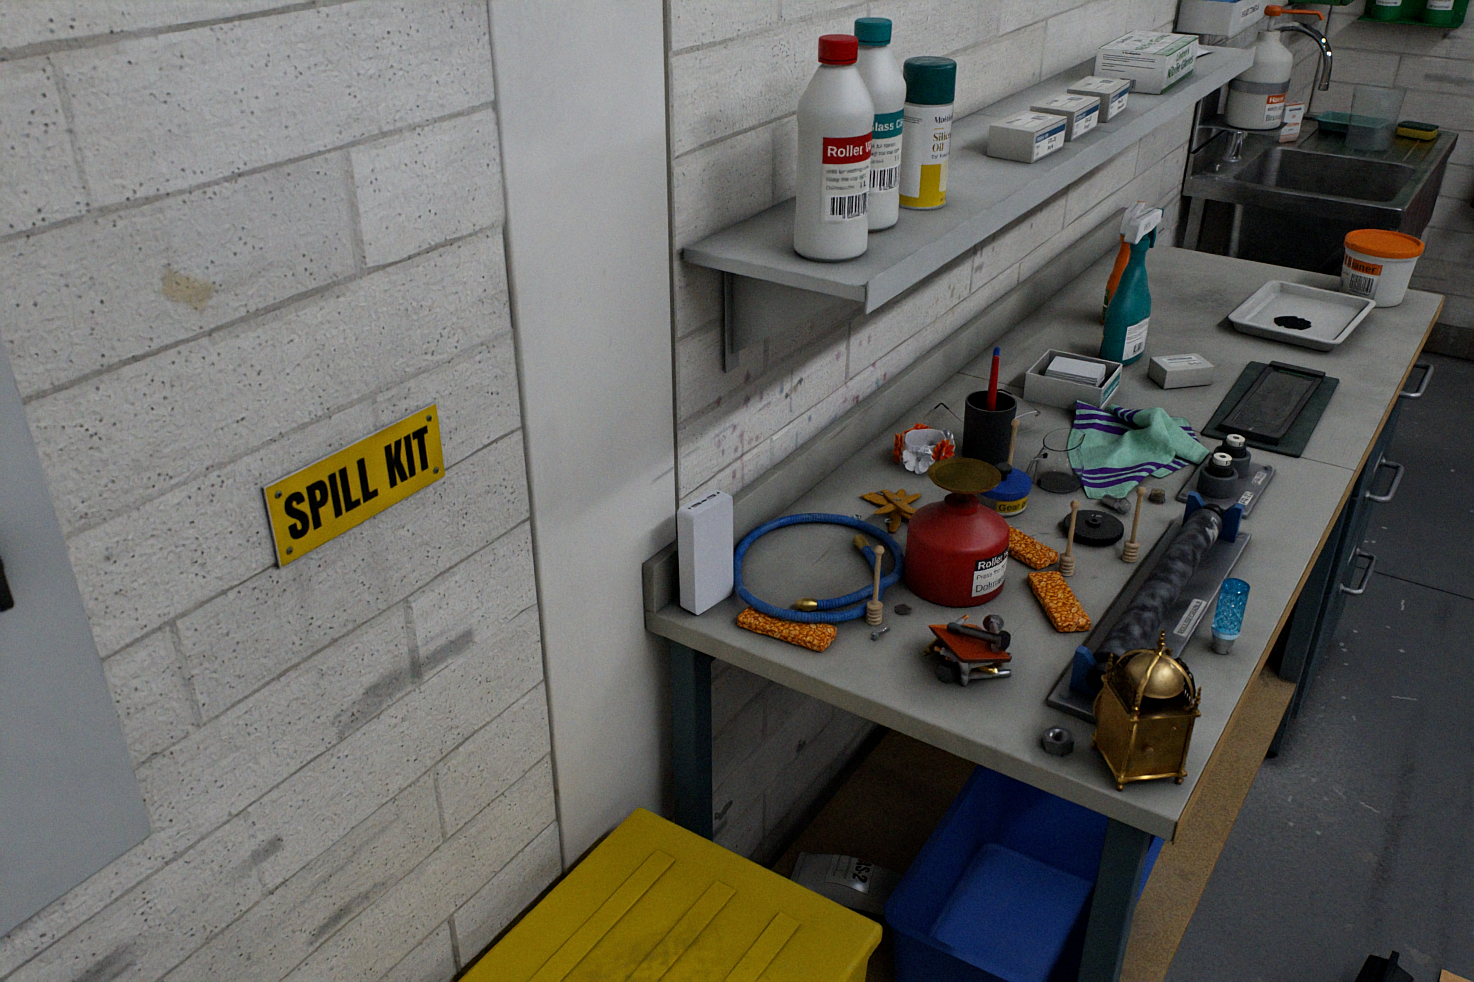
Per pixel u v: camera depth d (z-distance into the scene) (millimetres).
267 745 1156
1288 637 2550
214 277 975
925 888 1964
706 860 1577
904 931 1816
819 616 1569
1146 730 1304
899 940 1847
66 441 911
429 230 1148
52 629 784
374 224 1093
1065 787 1364
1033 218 2447
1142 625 1483
